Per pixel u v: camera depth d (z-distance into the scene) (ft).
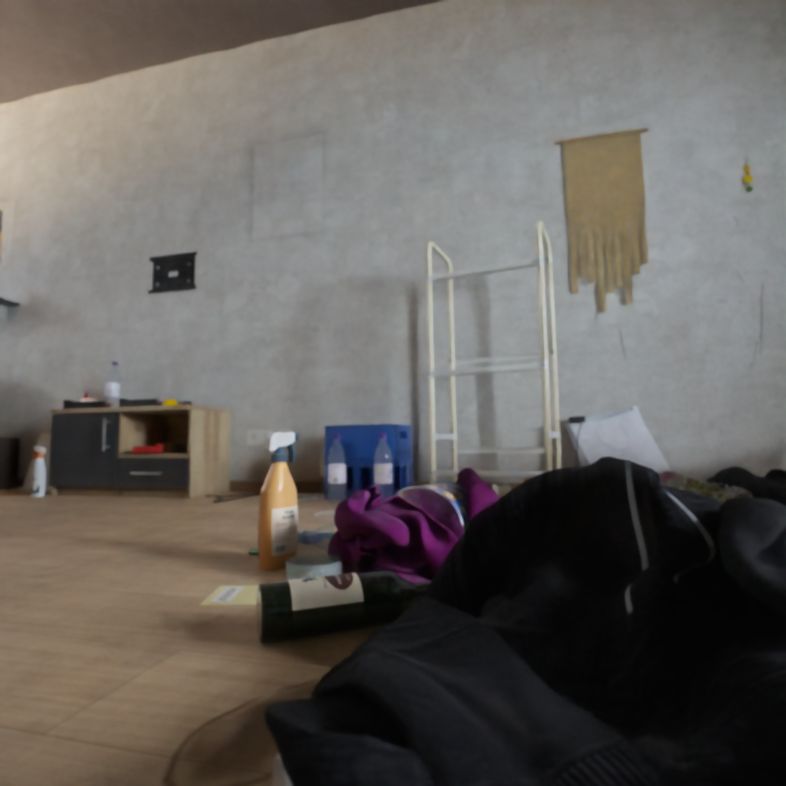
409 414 8.394
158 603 2.667
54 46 9.860
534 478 1.797
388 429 7.249
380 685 1.059
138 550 4.026
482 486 3.211
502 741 0.974
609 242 7.815
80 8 9.003
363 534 3.050
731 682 1.048
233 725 1.495
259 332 9.232
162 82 10.361
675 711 1.099
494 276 8.267
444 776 0.850
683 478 6.075
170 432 9.379
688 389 7.397
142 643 2.125
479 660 1.278
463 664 1.271
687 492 1.634
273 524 3.371
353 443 7.420
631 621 1.295
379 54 9.183
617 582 1.555
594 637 1.345
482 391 8.135
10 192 11.122
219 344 9.415
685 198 7.658
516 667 1.244
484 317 8.243
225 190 9.715
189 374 9.512
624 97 8.028
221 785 1.227
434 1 9.015
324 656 1.982
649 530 1.535
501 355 8.116
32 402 10.384
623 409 7.519
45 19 9.216
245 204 9.572
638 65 8.022
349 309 8.839
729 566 1.236
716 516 1.516
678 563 1.459
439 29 8.938
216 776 1.261
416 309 8.540
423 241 8.626
